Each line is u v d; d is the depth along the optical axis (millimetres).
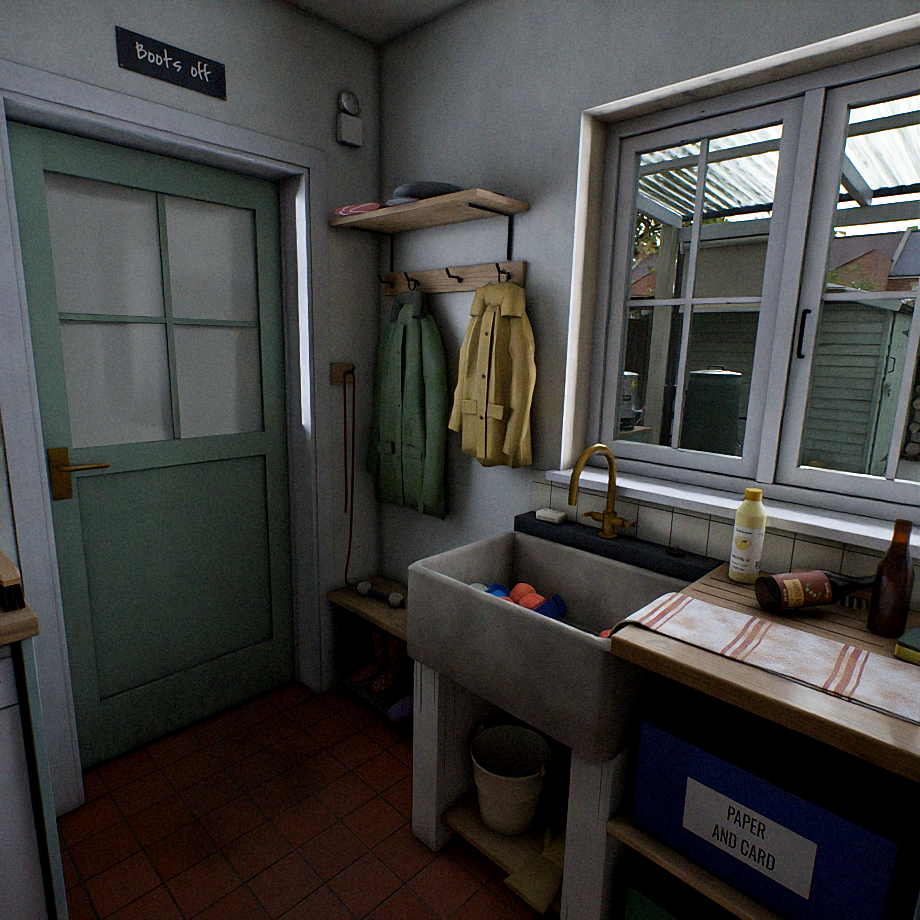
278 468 2325
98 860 1648
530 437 1872
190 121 1756
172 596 2115
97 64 1578
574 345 1806
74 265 1758
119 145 1800
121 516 1952
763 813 1043
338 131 2101
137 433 1954
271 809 1841
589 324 1847
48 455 1765
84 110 1573
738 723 1476
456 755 1698
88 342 1814
